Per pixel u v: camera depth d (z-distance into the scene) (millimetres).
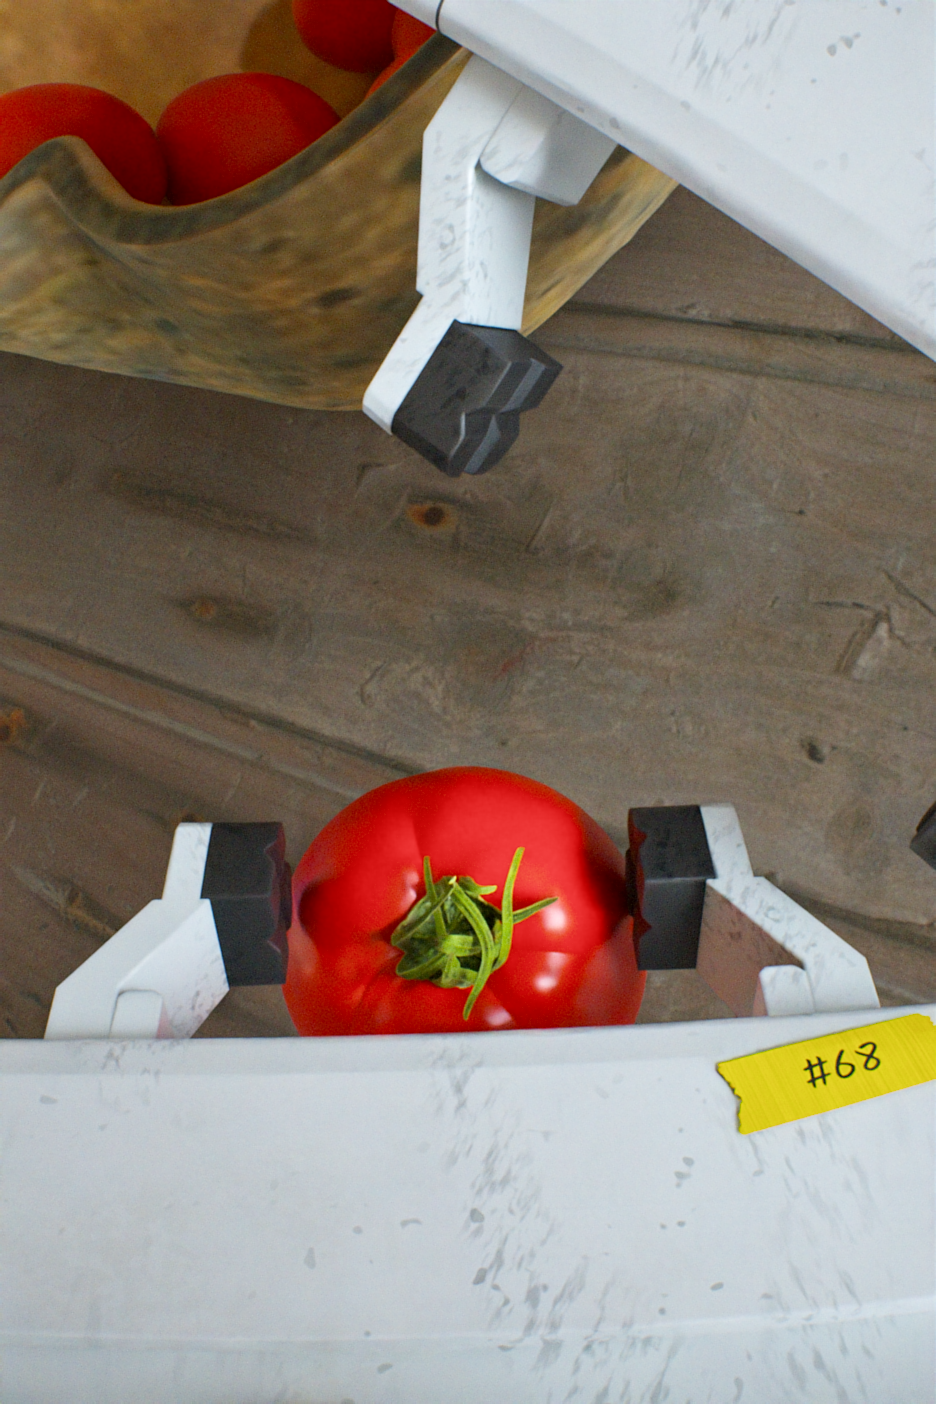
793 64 134
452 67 257
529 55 146
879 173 133
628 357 400
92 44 454
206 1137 138
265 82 413
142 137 399
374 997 190
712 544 369
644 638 371
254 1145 137
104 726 463
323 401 381
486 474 413
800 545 356
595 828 205
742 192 140
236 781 426
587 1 142
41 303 354
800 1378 117
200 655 450
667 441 385
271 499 454
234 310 317
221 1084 143
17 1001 447
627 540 382
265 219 272
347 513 436
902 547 341
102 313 360
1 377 556
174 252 285
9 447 538
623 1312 121
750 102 137
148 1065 146
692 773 352
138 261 300
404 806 201
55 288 349
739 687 353
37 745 477
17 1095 142
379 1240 128
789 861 333
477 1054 147
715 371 384
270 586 443
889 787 325
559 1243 127
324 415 454
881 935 316
